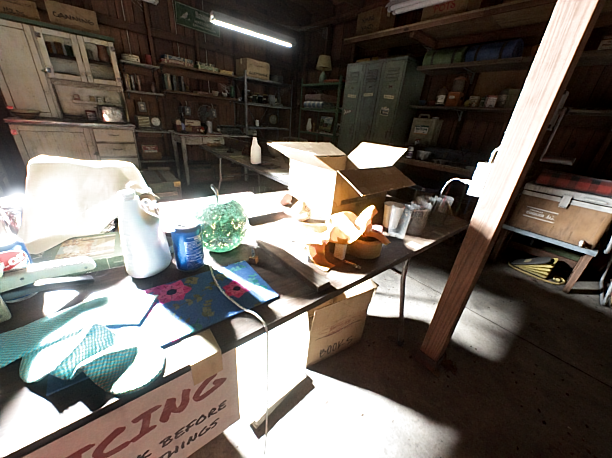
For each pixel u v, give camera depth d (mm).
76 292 497
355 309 1198
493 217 896
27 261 457
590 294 2003
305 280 586
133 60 3076
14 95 2553
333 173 895
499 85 2561
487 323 1585
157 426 383
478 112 2716
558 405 1131
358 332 1316
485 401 1118
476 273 983
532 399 1146
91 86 2885
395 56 2839
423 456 909
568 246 1905
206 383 416
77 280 494
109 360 356
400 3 2177
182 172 4005
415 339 1412
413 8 2185
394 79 2847
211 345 412
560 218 1913
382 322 1511
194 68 3489
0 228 611
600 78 2062
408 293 1800
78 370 335
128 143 3077
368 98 3166
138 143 3679
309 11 4214
